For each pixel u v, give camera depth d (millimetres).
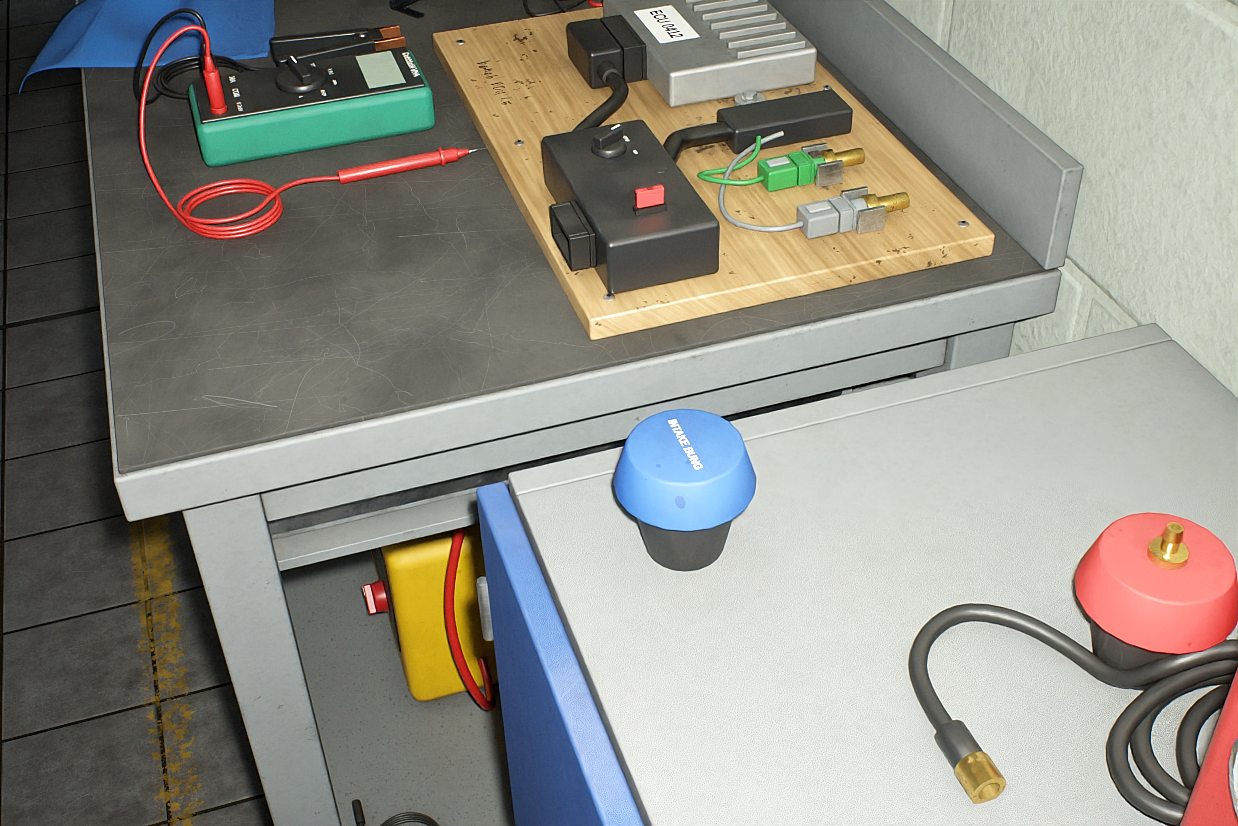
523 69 1236
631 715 682
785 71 1183
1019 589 740
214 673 1917
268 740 1081
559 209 984
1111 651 676
